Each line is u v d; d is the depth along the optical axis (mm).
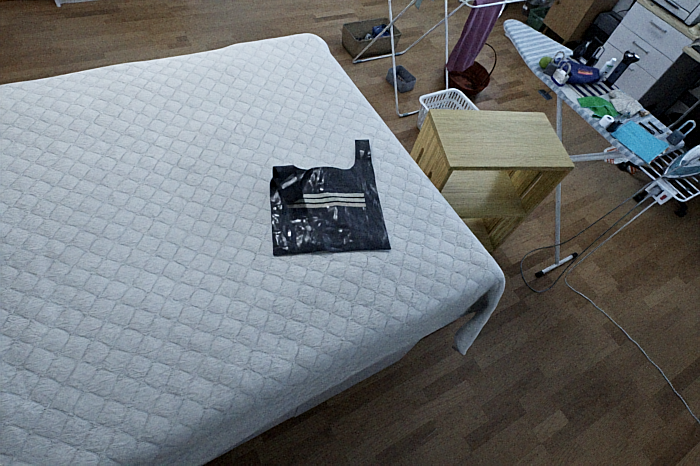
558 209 2296
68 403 794
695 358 2256
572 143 3133
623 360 2177
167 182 1119
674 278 2551
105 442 776
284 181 1101
